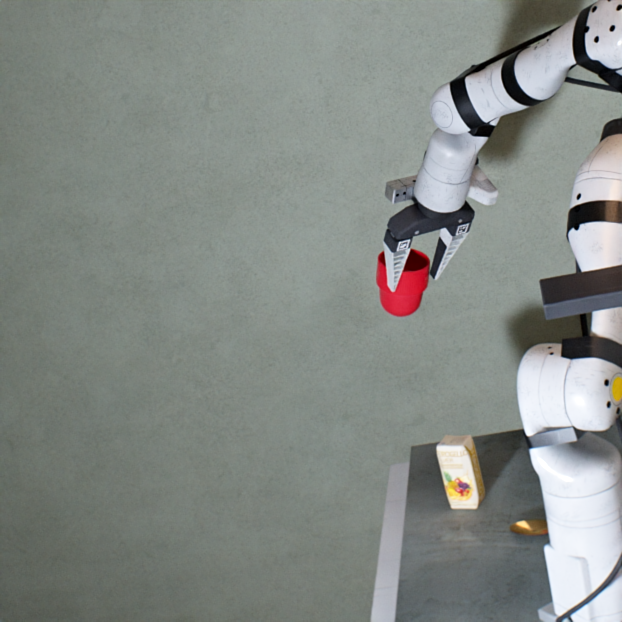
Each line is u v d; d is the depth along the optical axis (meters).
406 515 1.853
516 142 2.924
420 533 1.793
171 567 3.178
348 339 3.032
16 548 3.194
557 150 2.923
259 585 3.175
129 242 3.013
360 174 2.955
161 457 3.117
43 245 3.025
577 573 1.448
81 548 3.182
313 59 2.910
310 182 2.964
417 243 2.979
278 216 2.983
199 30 2.909
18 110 2.965
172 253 3.012
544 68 1.669
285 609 3.186
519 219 2.958
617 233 1.471
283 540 3.145
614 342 1.425
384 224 2.974
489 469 1.948
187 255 3.011
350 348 3.036
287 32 2.901
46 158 2.983
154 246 3.011
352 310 3.018
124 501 3.147
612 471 1.439
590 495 1.432
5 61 2.944
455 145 1.869
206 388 3.074
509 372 3.030
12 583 3.217
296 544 3.146
